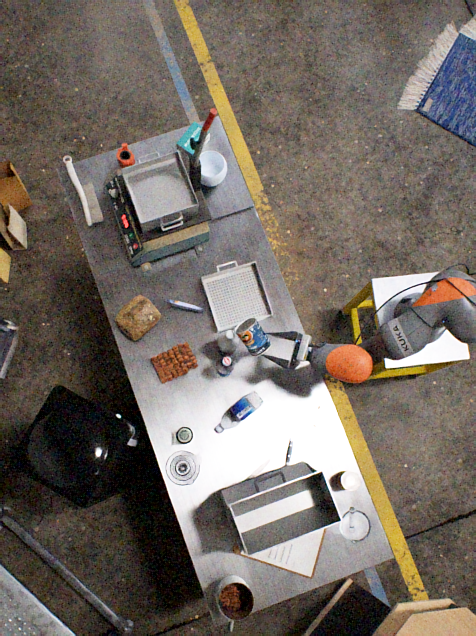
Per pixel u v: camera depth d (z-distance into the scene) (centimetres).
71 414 204.4
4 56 346.0
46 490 305.7
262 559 228.2
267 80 346.2
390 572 301.8
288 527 197.5
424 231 332.4
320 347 198.6
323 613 290.8
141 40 349.1
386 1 356.0
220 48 349.1
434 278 227.0
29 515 303.6
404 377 318.5
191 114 341.7
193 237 237.1
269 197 334.2
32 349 317.7
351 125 342.3
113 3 352.8
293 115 342.8
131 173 231.8
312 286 326.0
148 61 346.9
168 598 298.0
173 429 236.3
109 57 346.9
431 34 352.9
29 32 348.8
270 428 237.0
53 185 333.3
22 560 299.9
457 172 338.6
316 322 322.7
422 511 307.1
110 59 346.7
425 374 306.1
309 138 340.5
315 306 324.2
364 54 350.0
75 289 323.6
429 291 189.0
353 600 275.4
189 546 229.0
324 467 234.8
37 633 220.1
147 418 236.9
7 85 342.9
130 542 302.2
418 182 337.2
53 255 326.6
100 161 254.6
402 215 333.7
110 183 243.9
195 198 226.8
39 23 349.9
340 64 348.6
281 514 205.0
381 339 194.1
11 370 315.7
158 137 256.9
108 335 319.7
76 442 201.2
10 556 300.1
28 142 337.3
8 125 338.8
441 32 353.2
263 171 336.7
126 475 286.8
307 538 229.8
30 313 321.0
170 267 247.4
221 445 235.6
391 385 317.7
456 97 345.3
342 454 235.8
